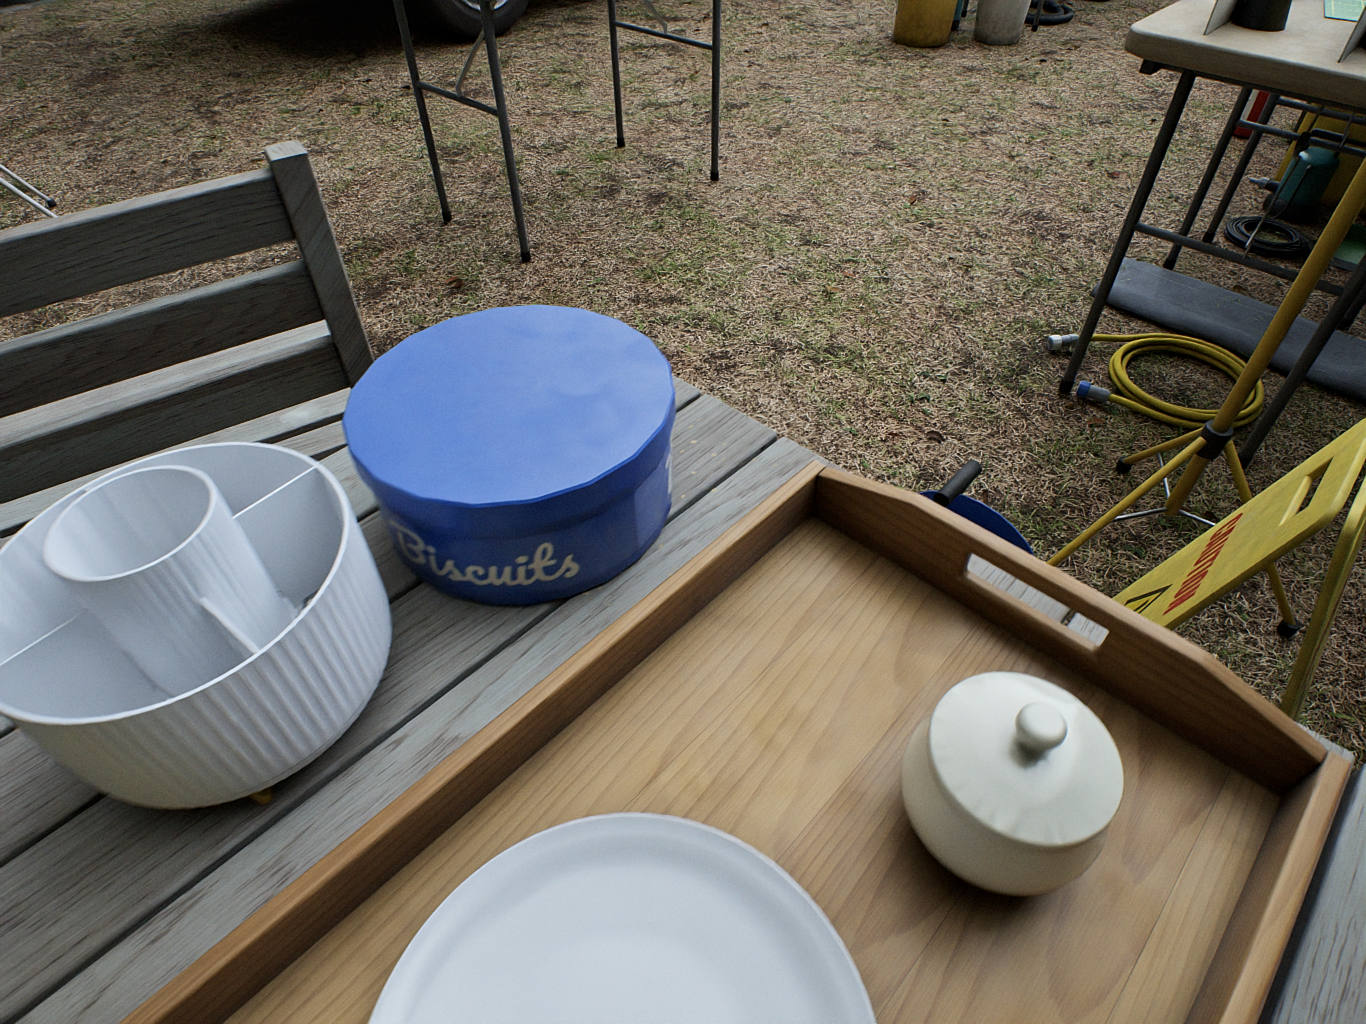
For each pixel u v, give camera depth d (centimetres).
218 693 31.9
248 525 38.9
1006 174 265.5
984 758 31.5
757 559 48.7
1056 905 34.5
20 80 361.5
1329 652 129.8
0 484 69.5
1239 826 36.7
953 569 45.2
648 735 40.6
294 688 34.7
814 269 220.9
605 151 282.9
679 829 35.2
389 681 44.1
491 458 43.4
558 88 333.3
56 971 33.7
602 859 34.9
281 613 40.3
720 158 277.8
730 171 269.3
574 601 47.9
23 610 37.7
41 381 65.0
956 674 42.9
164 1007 28.9
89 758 32.4
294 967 33.1
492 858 36.3
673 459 56.9
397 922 34.3
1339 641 131.0
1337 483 70.9
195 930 34.9
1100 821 30.2
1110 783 31.1
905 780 34.6
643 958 32.7
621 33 391.3
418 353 50.7
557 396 47.3
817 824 37.2
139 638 34.5
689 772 39.1
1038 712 30.7
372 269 224.7
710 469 56.1
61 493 96.1
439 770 35.6
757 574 48.1
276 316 72.3
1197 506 154.0
